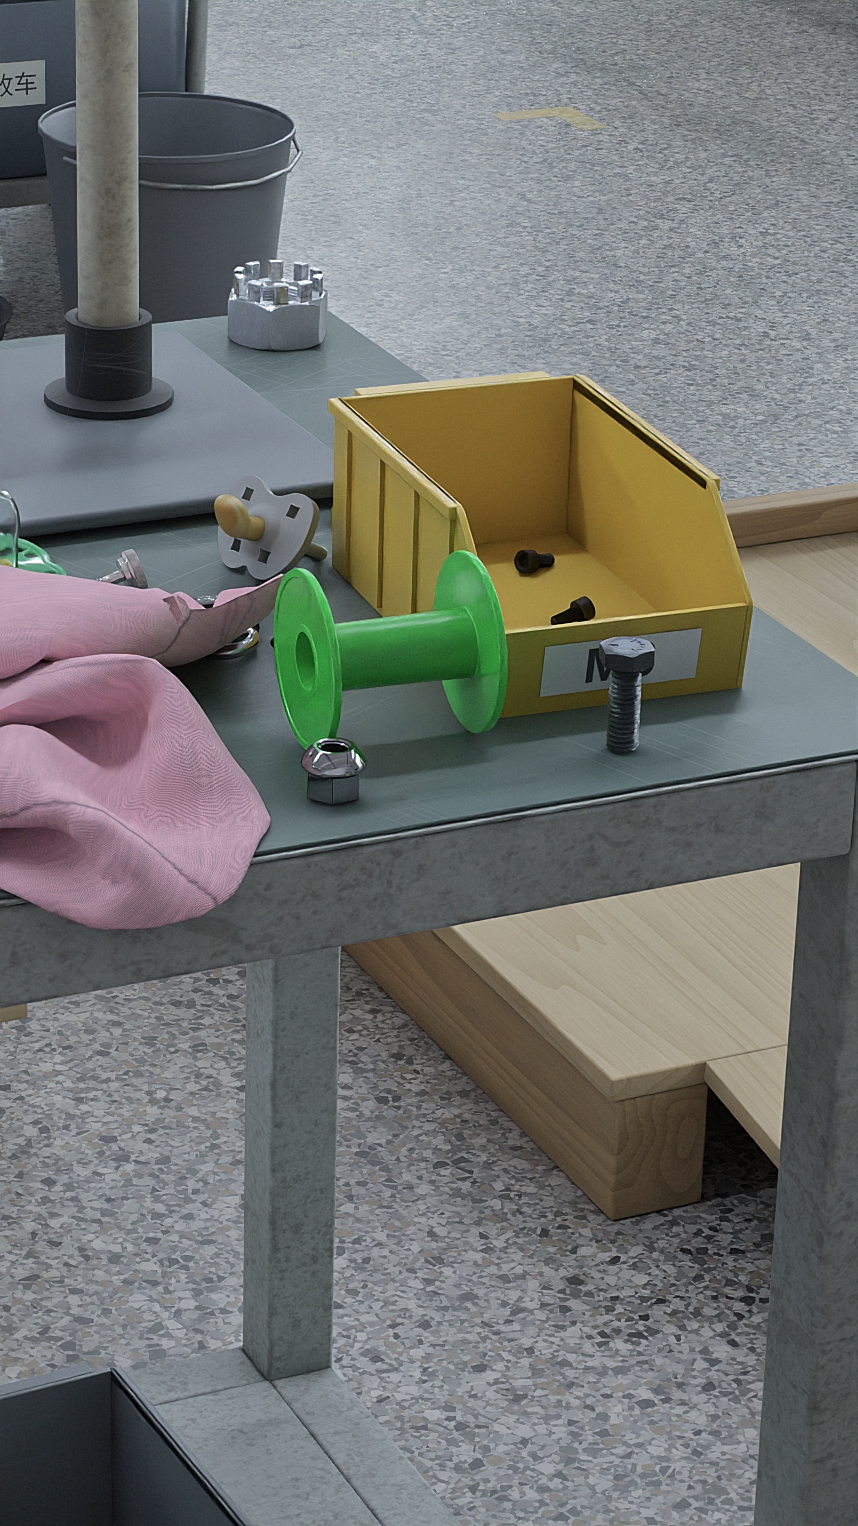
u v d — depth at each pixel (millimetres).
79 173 1784
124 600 1502
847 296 4642
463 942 2803
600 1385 2477
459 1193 2692
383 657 1478
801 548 3546
